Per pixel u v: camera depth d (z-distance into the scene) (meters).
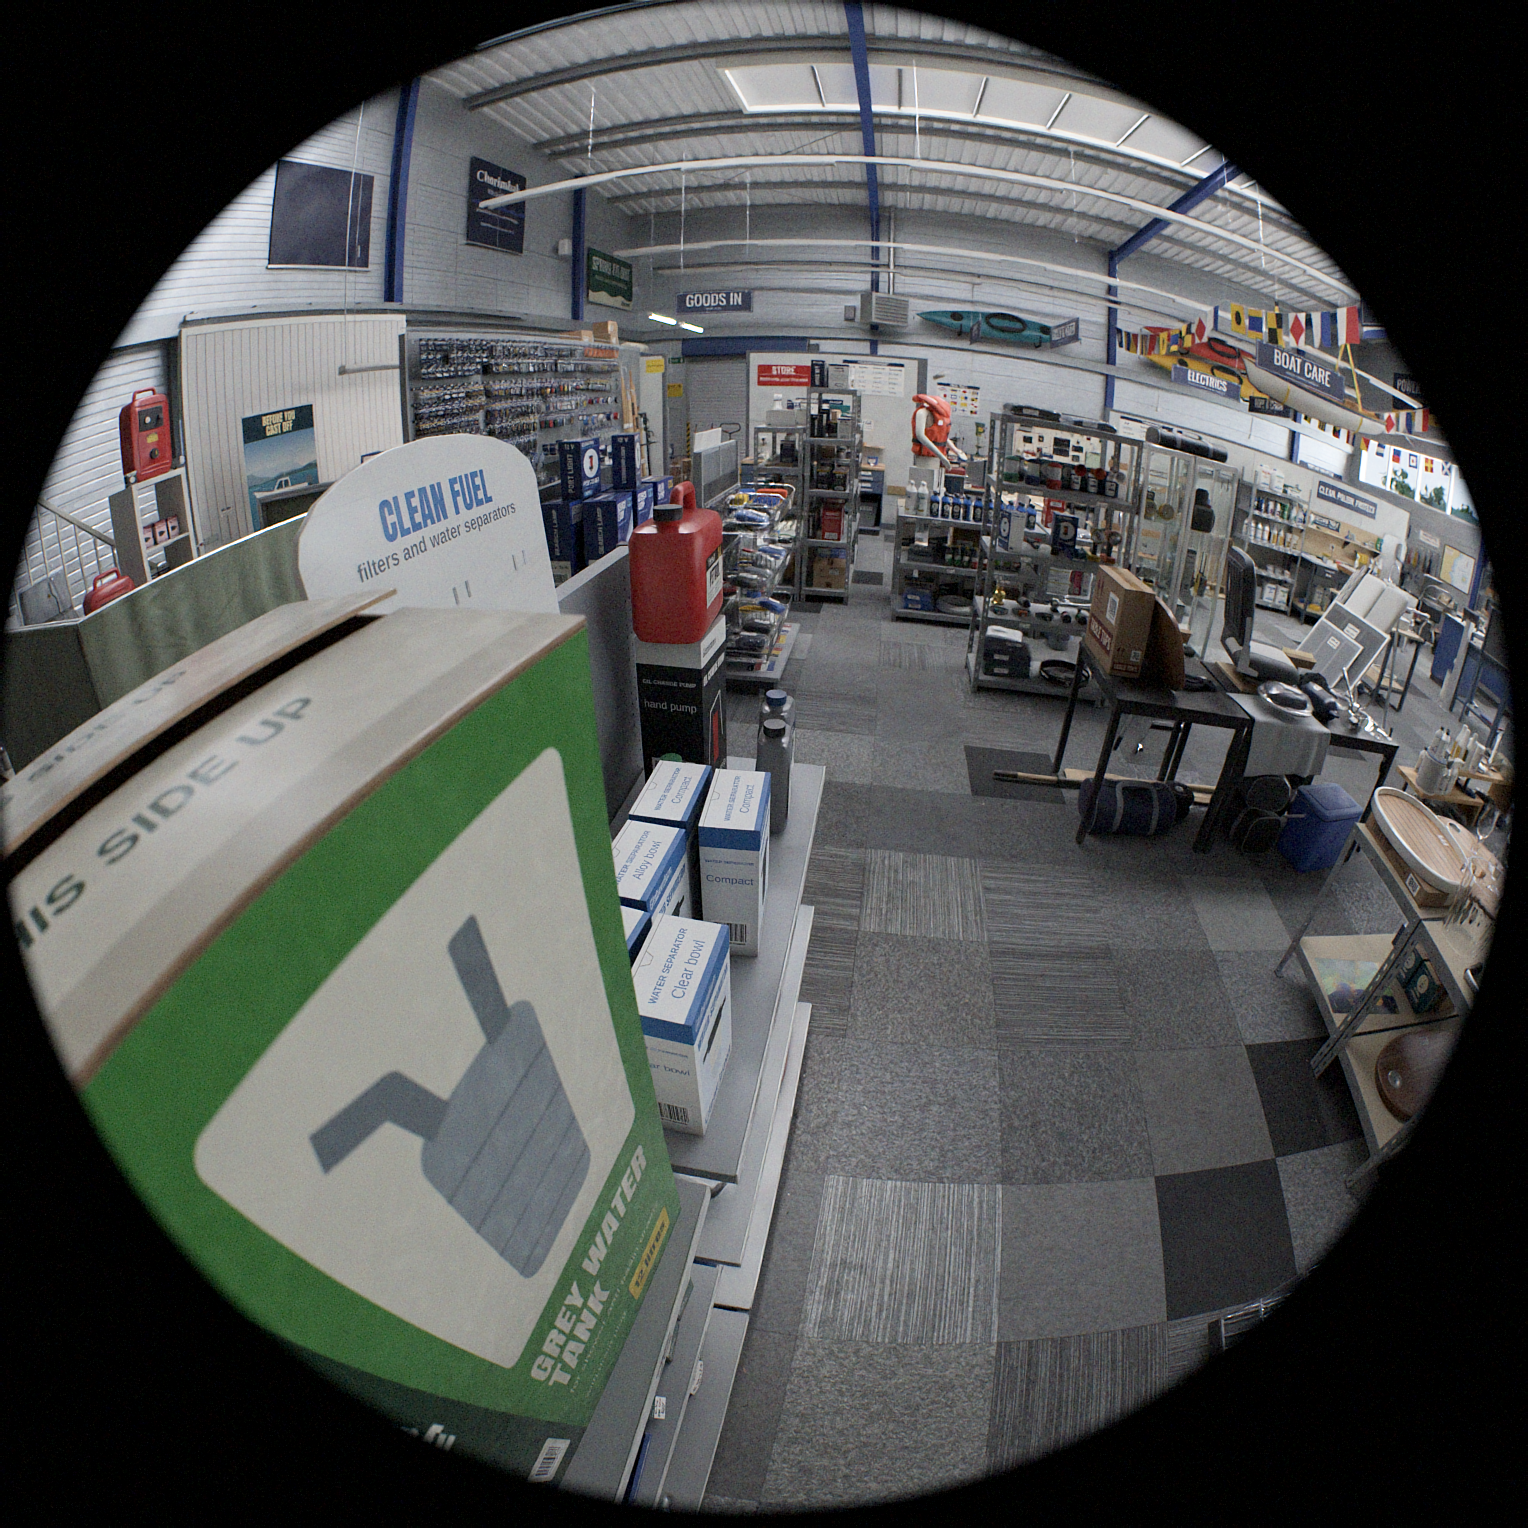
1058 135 5.314
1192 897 2.486
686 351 12.077
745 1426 0.932
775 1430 0.921
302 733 0.214
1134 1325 1.029
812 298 11.431
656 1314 0.543
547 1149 0.332
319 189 3.592
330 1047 0.173
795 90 5.355
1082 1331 1.058
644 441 8.270
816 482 5.286
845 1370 1.066
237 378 3.589
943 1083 1.836
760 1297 1.260
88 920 0.117
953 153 6.851
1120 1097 1.704
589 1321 0.406
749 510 3.705
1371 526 6.060
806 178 8.650
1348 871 2.511
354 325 4.736
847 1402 0.984
